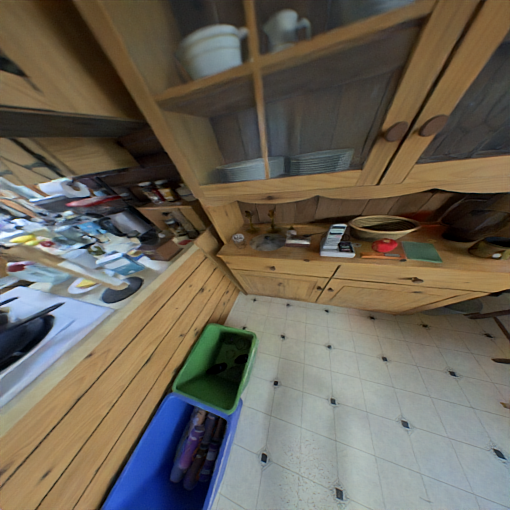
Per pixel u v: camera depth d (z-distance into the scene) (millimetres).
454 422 661
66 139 537
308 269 691
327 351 944
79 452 401
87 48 349
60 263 367
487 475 556
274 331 1090
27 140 472
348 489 571
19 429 302
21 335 384
